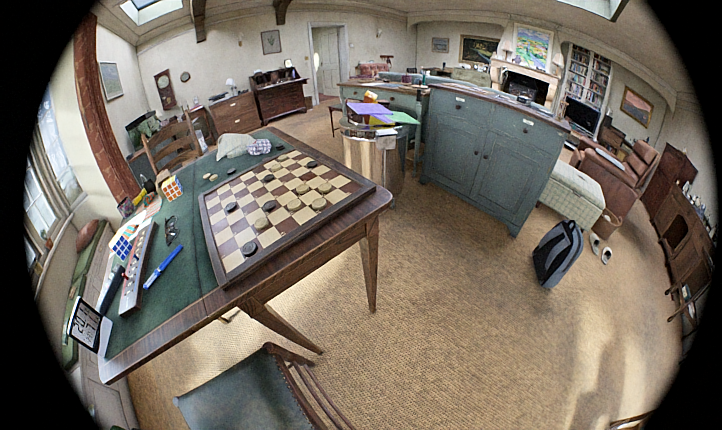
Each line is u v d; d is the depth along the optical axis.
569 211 1.159
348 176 0.461
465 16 3.230
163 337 0.174
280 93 3.231
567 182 1.095
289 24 2.792
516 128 0.891
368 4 3.372
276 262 0.306
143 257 0.269
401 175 1.334
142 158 1.136
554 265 0.804
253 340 0.773
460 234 1.271
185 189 0.503
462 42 4.118
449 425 0.480
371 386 0.649
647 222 1.101
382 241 1.255
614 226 0.942
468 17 3.198
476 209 1.451
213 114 2.566
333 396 0.612
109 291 0.175
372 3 3.358
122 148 0.963
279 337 0.803
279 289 0.365
